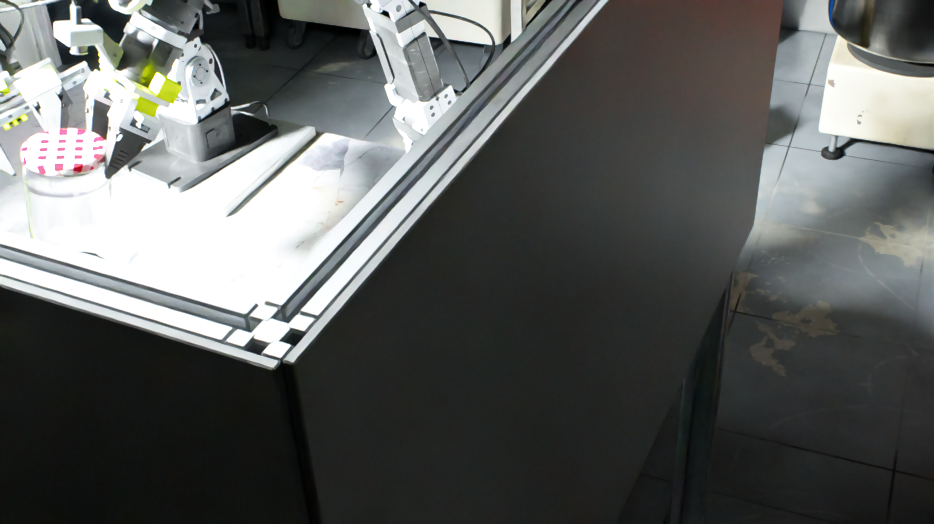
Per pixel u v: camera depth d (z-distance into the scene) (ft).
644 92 2.906
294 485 1.688
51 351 1.769
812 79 12.258
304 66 12.960
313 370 1.614
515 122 2.118
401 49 4.531
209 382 1.632
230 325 1.664
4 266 1.765
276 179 5.618
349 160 5.735
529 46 2.322
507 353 2.381
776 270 9.604
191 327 1.629
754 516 7.501
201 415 1.689
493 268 2.188
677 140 3.370
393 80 4.807
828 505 7.550
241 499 1.772
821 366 8.635
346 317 1.670
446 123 2.067
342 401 1.721
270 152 5.729
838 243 9.877
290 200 5.462
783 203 10.396
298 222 5.310
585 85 2.451
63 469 1.966
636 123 2.903
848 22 10.001
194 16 3.892
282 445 1.642
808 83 12.190
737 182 4.494
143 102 3.756
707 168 3.879
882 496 7.594
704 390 5.585
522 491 2.717
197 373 1.633
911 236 9.917
